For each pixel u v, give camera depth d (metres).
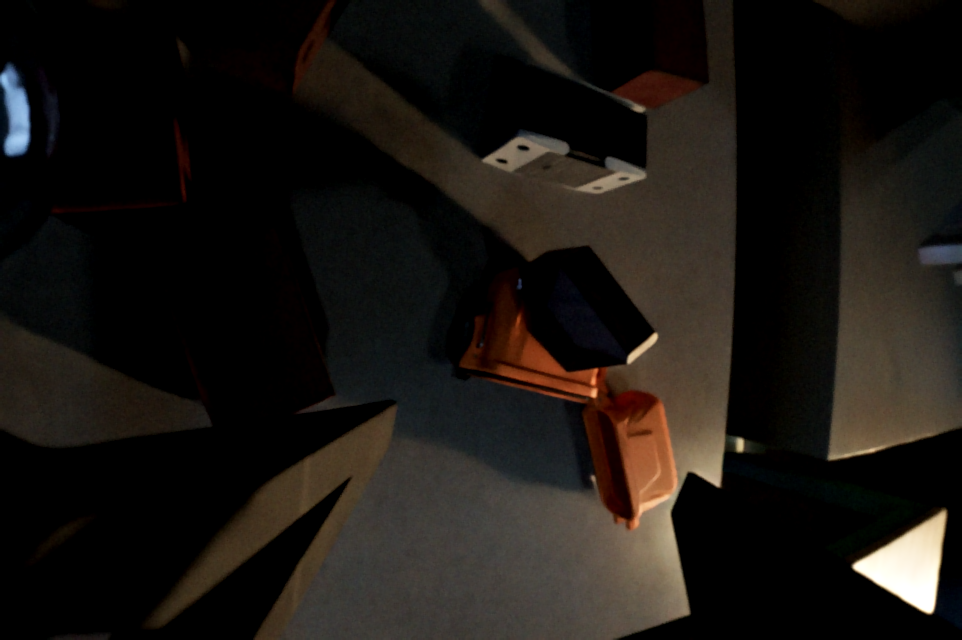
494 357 0.258
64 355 0.201
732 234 0.375
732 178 0.375
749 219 0.585
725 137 0.371
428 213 0.272
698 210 0.358
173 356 0.221
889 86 0.536
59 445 0.200
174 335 0.221
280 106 0.239
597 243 0.320
